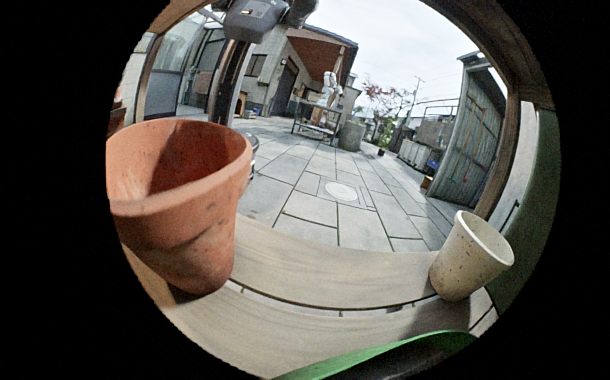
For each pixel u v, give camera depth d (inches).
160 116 36.67
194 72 87.47
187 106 92.80
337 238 23.61
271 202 26.75
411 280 5.95
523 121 12.45
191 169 4.57
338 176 52.88
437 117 511.46
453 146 55.28
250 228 6.95
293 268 5.63
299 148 72.27
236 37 15.91
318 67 221.18
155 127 2.40
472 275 3.00
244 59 21.06
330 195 37.99
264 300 9.01
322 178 46.61
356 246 22.54
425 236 29.38
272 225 21.39
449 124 114.75
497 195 6.16
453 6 2.55
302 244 7.41
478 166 59.31
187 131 4.09
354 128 103.80
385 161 121.51
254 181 31.20
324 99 101.39
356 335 2.56
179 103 82.02
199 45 75.56
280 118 193.89
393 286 5.54
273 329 2.18
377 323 3.20
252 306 2.85
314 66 220.15
